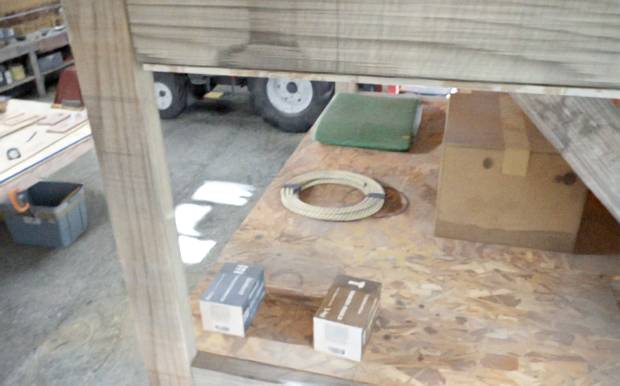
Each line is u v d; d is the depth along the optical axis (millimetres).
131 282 838
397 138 1673
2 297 3607
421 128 1842
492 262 1145
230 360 909
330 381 865
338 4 559
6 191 3071
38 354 3135
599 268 1120
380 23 557
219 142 5946
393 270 1126
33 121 3791
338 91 2212
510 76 548
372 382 862
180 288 838
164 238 777
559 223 1140
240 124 6432
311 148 1705
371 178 1509
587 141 816
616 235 1230
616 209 853
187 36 620
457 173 1147
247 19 592
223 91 7612
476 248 1193
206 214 4544
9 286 3712
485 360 899
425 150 1676
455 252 1180
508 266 1131
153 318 864
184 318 863
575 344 928
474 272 1115
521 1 513
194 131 6255
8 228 4397
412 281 1092
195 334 966
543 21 516
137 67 660
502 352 915
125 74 665
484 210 1171
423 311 1011
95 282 3736
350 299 931
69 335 3272
